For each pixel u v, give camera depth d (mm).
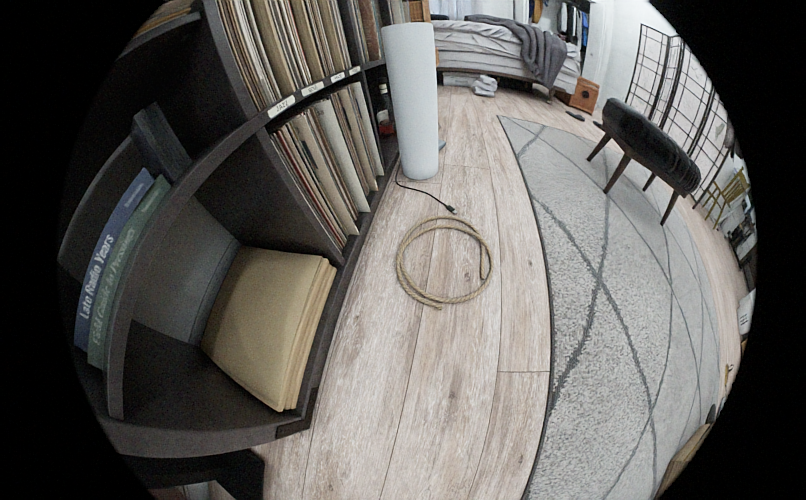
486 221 536
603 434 172
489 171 659
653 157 269
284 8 92
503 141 786
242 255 429
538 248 471
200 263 357
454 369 350
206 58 60
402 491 207
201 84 86
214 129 149
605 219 488
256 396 247
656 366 193
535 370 319
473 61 1162
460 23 864
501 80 1498
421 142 534
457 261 479
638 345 257
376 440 281
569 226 490
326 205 385
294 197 261
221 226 420
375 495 201
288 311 334
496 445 247
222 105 121
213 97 108
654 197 530
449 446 263
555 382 289
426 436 281
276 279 376
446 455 252
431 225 546
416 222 558
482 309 409
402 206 598
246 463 195
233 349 293
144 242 63
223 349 292
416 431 288
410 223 558
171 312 253
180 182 98
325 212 384
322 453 260
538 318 377
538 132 843
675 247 352
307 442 273
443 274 465
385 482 222
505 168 665
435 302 431
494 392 313
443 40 1029
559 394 272
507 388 311
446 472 228
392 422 302
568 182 599
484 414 291
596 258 420
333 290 419
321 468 237
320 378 350
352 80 366
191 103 103
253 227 370
